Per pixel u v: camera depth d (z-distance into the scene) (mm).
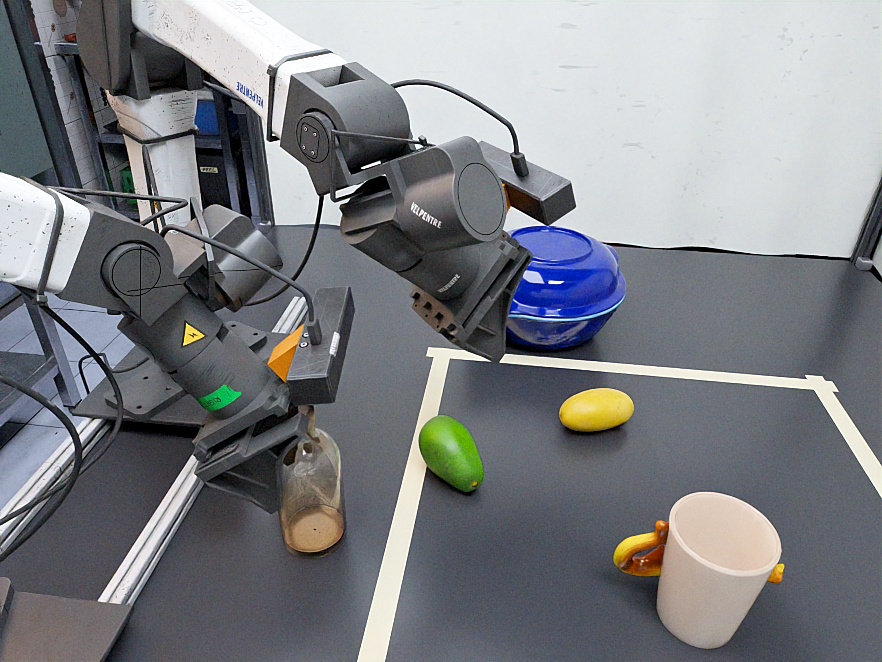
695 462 710
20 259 366
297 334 496
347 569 585
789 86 1031
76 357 2296
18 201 357
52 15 2640
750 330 949
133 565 566
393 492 666
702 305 1010
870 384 838
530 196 486
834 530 632
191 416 724
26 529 619
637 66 1046
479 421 764
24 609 518
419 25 1048
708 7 985
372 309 985
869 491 677
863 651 525
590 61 1041
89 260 392
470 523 633
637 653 521
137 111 575
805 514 649
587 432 750
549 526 631
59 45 2628
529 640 529
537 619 545
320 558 595
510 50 1053
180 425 717
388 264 492
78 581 571
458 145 420
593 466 703
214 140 2819
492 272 519
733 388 827
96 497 654
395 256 480
